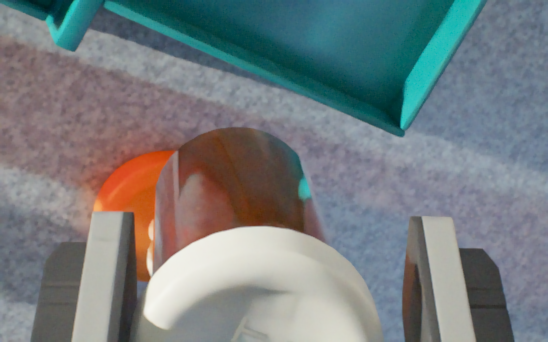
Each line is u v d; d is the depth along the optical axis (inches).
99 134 18.26
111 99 18.09
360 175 19.71
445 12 18.33
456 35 17.98
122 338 8.62
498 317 8.77
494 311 8.81
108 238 9.05
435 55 18.23
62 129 18.08
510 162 20.35
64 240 18.82
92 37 17.63
